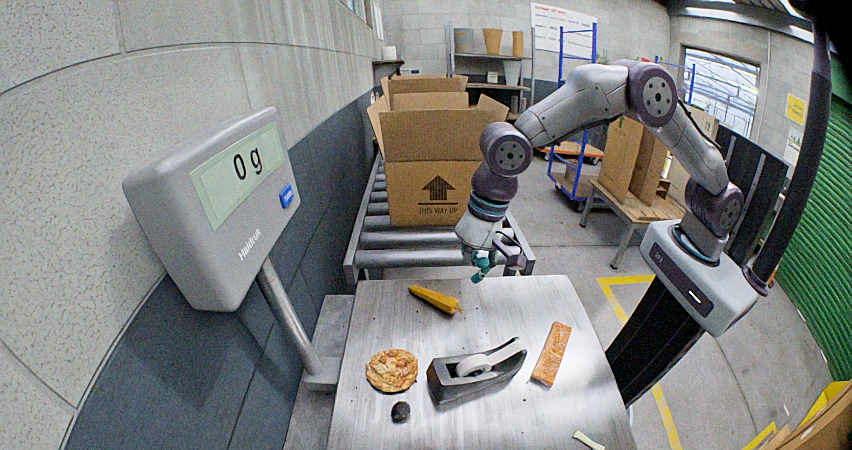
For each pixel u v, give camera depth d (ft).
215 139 0.661
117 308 0.570
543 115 0.917
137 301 0.651
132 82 0.523
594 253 6.078
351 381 1.520
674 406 2.808
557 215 7.564
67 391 0.352
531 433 1.153
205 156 0.623
